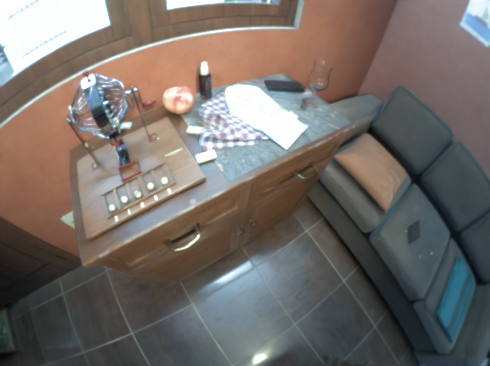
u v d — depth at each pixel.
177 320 0.934
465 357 0.309
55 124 0.405
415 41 0.644
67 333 0.779
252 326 0.939
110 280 1.007
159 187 0.399
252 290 1.043
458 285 0.575
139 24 0.365
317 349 0.860
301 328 0.930
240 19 0.496
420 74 0.751
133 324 0.893
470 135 0.606
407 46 0.715
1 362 0.437
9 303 0.718
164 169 0.430
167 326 0.911
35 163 0.432
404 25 0.635
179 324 0.923
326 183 1.004
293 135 0.512
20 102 0.294
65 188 0.587
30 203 0.504
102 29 0.317
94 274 1.010
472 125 0.568
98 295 0.948
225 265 1.110
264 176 0.483
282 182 0.636
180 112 0.528
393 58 0.858
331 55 0.800
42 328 0.745
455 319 0.484
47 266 0.803
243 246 1.172
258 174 0.456
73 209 0.384
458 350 0.383
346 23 0.638
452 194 0.708
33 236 0.597
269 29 0.548
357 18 0.626
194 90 0.628
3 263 0.538
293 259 1.140
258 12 0.495
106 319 0.882
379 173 0.806
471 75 0.430
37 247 0.662
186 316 0.950
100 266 1.041
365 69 1.055
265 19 0.530
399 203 0.900
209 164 0.461
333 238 1.212
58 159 0.490
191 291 1.023
